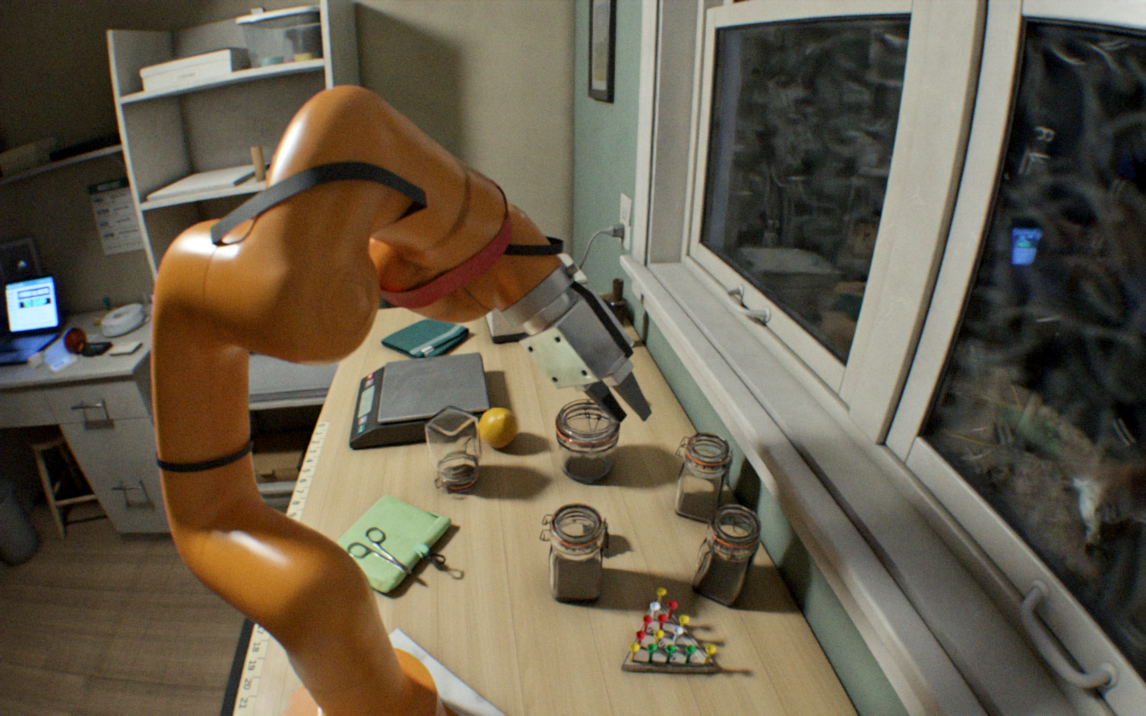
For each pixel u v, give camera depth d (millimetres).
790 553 636
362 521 703
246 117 1544
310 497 761
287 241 250
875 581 439
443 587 637
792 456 601
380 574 627
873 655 466
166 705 1138
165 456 312
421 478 812
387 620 588
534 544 706
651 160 1039
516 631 586
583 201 1763
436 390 937
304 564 304
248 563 304
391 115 281
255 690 483
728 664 547
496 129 1774
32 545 1477
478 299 490
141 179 1267
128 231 1621
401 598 617
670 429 935
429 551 657
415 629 580
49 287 1474
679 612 611
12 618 1211
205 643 1346
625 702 510
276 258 249
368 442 864
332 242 262
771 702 502
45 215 1487
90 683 1119
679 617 605
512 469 838
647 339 1190
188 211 1567
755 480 726
